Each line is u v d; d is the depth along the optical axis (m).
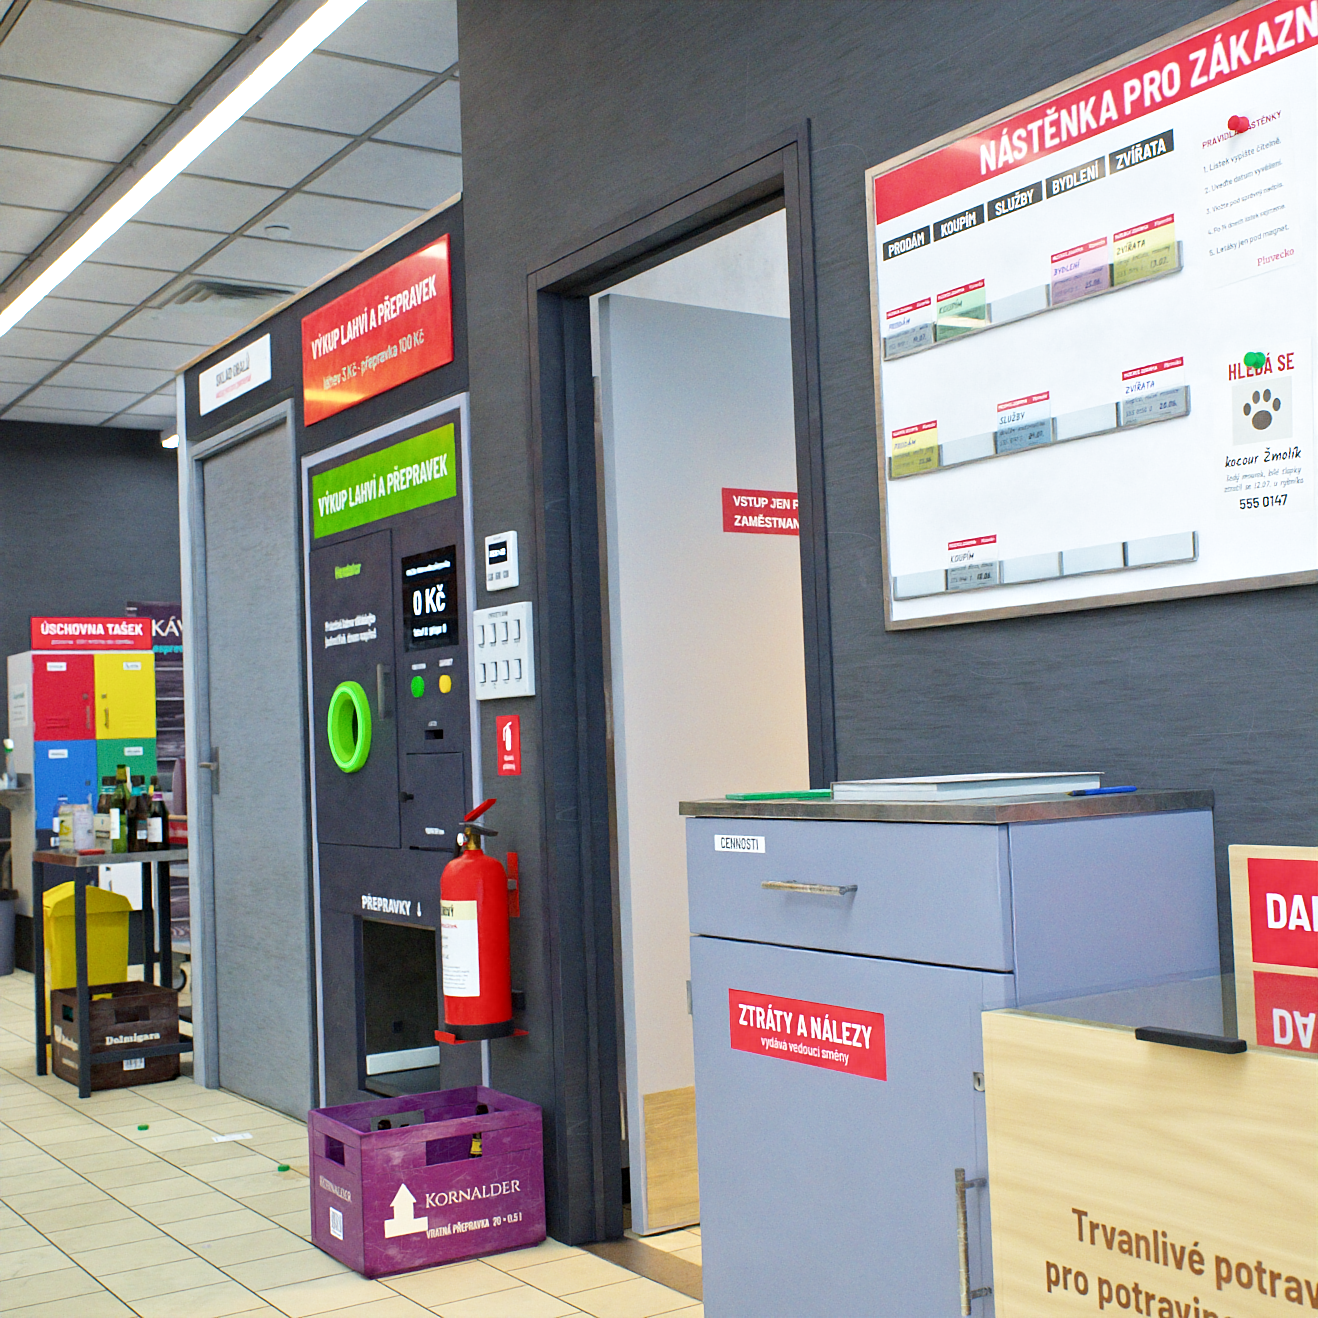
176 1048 5.639
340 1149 3.741
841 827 2.297
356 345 4.519
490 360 3.921
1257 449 2.190
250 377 5.169
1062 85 2.452
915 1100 2.180
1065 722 2.481
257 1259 3.637
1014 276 2.541
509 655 3.810
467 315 4.013
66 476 10.276
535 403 3.739
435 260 4.133
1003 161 2.558
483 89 3.940
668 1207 3.709
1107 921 2.148
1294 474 2.145
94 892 6.124
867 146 2.833
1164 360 2.313
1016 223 2.537
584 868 3.697
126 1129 4.981
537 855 3.757
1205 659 2.276
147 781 9.074
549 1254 3.594
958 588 2.637
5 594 10.047
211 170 5.973
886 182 2.774
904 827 2.193
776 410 4.010
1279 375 2.162
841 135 2.888
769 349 4.008
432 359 4.150
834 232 2.905
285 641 5.056
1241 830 2.231
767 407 3.995
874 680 2.827
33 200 6.218
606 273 3.601
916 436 2.717
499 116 3.878
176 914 8.999
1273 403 2.170
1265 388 2.180
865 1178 2.261
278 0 4.672
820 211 2.935
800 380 2.974
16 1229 3.946
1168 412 2.302
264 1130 4.898
